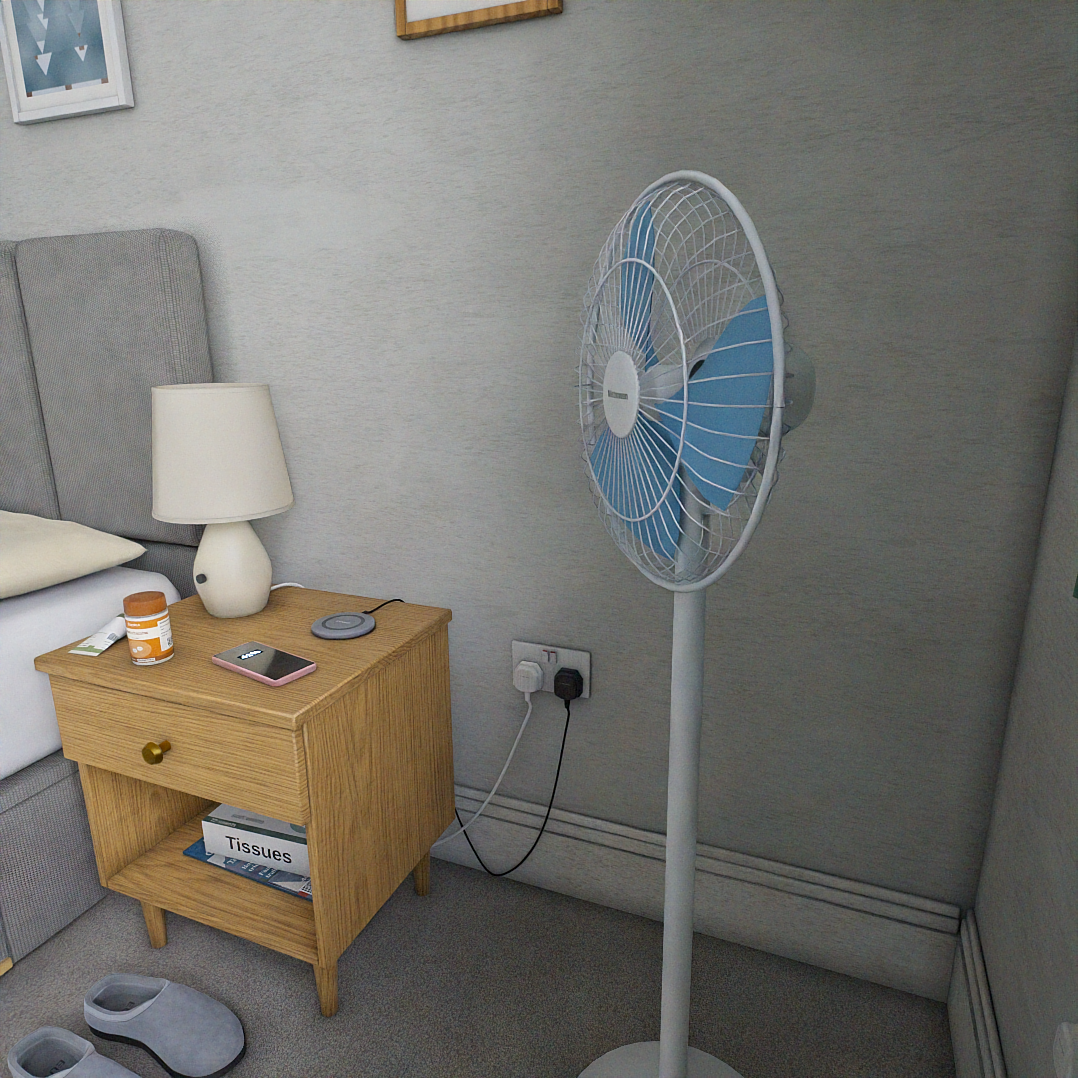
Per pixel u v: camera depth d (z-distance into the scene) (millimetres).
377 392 1317
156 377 1351
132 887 1211
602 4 1028
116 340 1366
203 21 1267
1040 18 859
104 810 1213
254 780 1002
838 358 1025
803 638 1138
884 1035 1123
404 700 1195
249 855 1254
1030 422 959
